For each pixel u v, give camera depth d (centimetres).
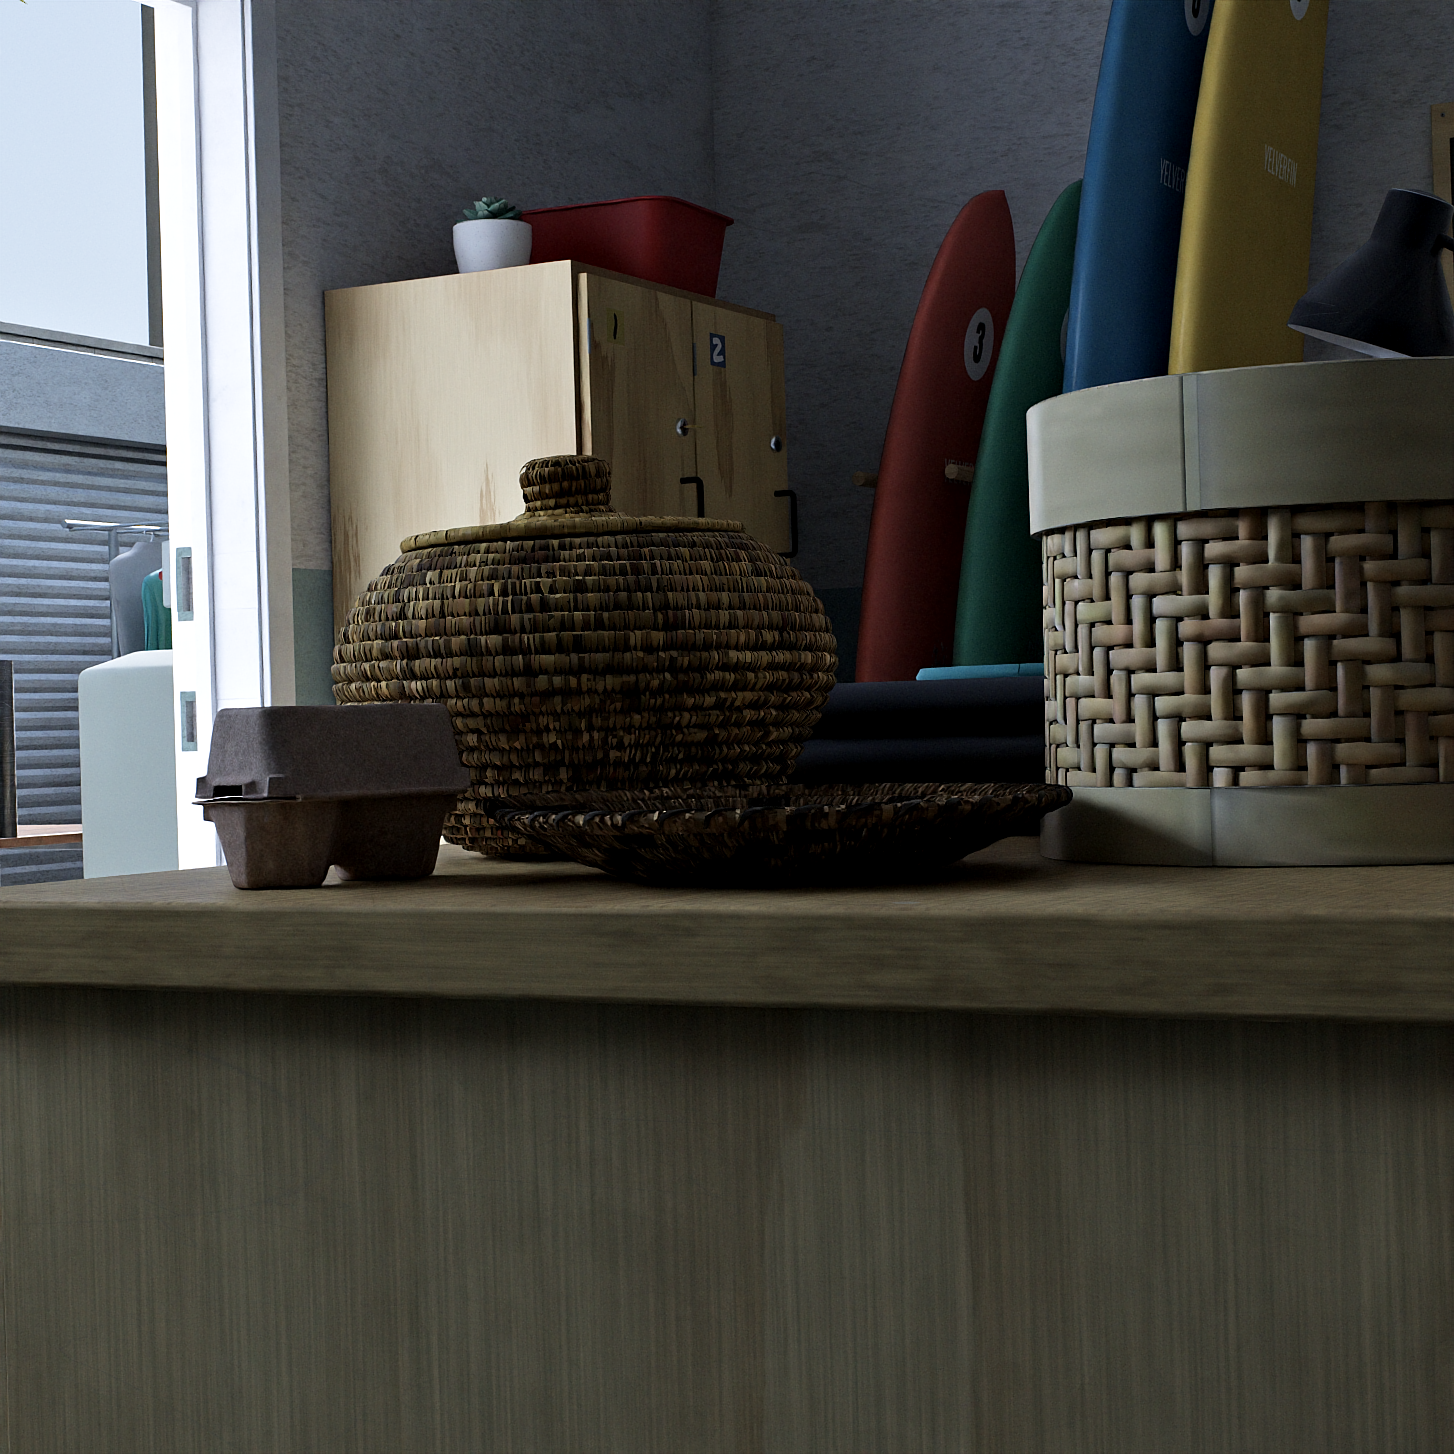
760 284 502.1
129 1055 92.0
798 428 498.6
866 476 446.5
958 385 440.7
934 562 439.5
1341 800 88.9
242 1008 89.7
